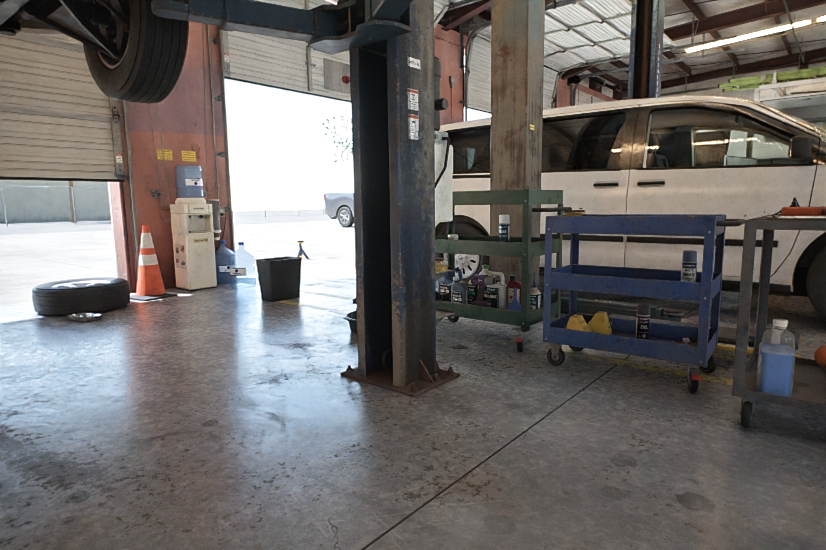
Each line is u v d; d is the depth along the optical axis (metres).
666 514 1.455
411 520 1.443
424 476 1.674
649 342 2.454
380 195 2.647
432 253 2.541
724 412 2.146
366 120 2.530
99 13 2.338
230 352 3.120
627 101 4.206
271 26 2.146
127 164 5.126
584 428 2.012
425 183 2.456
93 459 1.816
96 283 4.678
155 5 1.949
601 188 4.173
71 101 4.758
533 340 3.300
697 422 2.053
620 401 2.278
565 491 1.577
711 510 1.471
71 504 1.542
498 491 1.582
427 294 2.536
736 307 4.225
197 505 1.529
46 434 2.022
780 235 3.448
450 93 9.229
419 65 2.355
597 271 2.966
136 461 1.798
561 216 2.638
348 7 2.206
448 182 2.673
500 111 3.859
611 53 11.131
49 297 4.173
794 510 1.466
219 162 5.951
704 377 2.570
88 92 4.849
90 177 4.883
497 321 3.104
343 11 2.251
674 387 2.440
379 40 2.261
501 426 2.040
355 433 1.995
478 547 1.326
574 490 1.582
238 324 3.854
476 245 3.138
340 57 7.181
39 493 1.604
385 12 1.985
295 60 6.613
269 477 1.681
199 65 5.682
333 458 1.801
